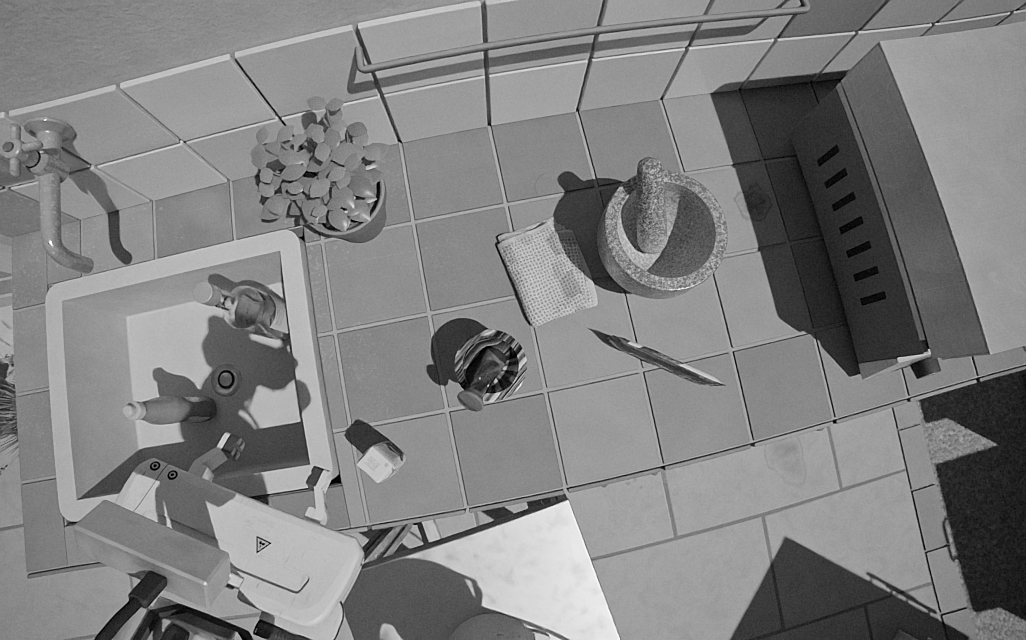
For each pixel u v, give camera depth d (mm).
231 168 837
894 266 697
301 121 757
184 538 279
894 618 1573
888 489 1647
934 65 626
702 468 1661
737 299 856
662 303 854
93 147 677
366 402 823
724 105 916
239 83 636
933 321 641
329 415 835
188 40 552
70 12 472
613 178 888
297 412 985
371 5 575
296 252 850
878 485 1650
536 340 845
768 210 883
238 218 872
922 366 757
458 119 855
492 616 753
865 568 1602
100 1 469
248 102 679
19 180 704
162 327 1009
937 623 1570
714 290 862
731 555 1613
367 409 821
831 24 745
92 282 838
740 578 1600
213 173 838
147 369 994
